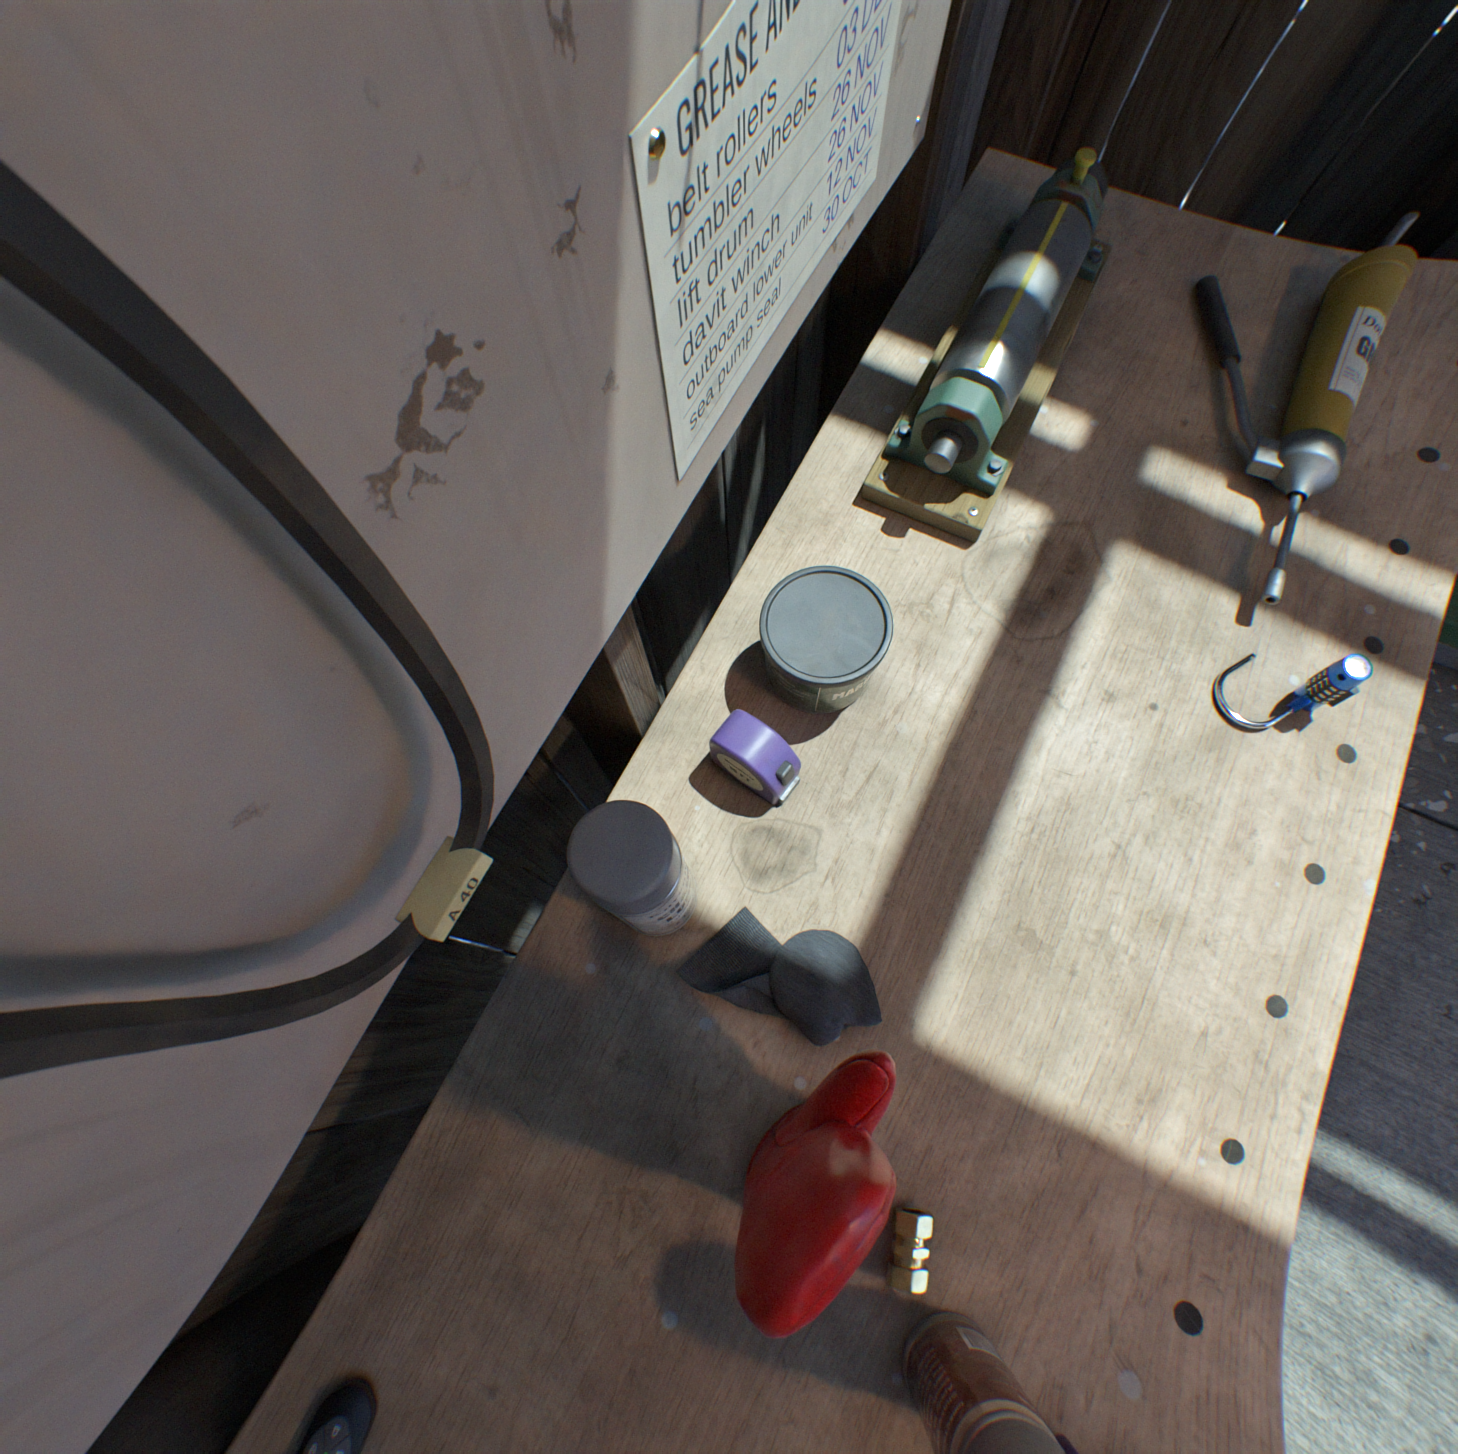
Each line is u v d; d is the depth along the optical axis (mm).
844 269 924
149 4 159
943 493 762
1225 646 735
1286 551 728
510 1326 567
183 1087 297
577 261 303
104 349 131
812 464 805
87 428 168
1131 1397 550
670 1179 600
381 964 312
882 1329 564
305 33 179
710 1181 599
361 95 193
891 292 923
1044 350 818
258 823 277
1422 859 1543
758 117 375
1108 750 704
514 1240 586
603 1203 595
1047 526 779
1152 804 688
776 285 496
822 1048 628
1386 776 693
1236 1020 630
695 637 1082
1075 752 704
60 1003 228
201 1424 569
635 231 329
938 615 749
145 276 167
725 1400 551
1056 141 1543
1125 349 850
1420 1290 1324
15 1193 253
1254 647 735
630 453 418
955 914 660
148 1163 299
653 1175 601
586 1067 626
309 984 278
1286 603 749
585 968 650
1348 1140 1384
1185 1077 617
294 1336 656
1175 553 768
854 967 630
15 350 155
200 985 282
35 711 184
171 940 259
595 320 333
